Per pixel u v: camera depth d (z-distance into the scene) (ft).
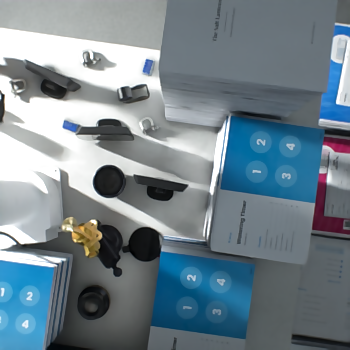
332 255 4.467
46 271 2.253
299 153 2.086
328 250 4.470
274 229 2.070
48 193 2.493
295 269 2.701
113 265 2.423
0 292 2.249
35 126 2.750
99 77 2.762
